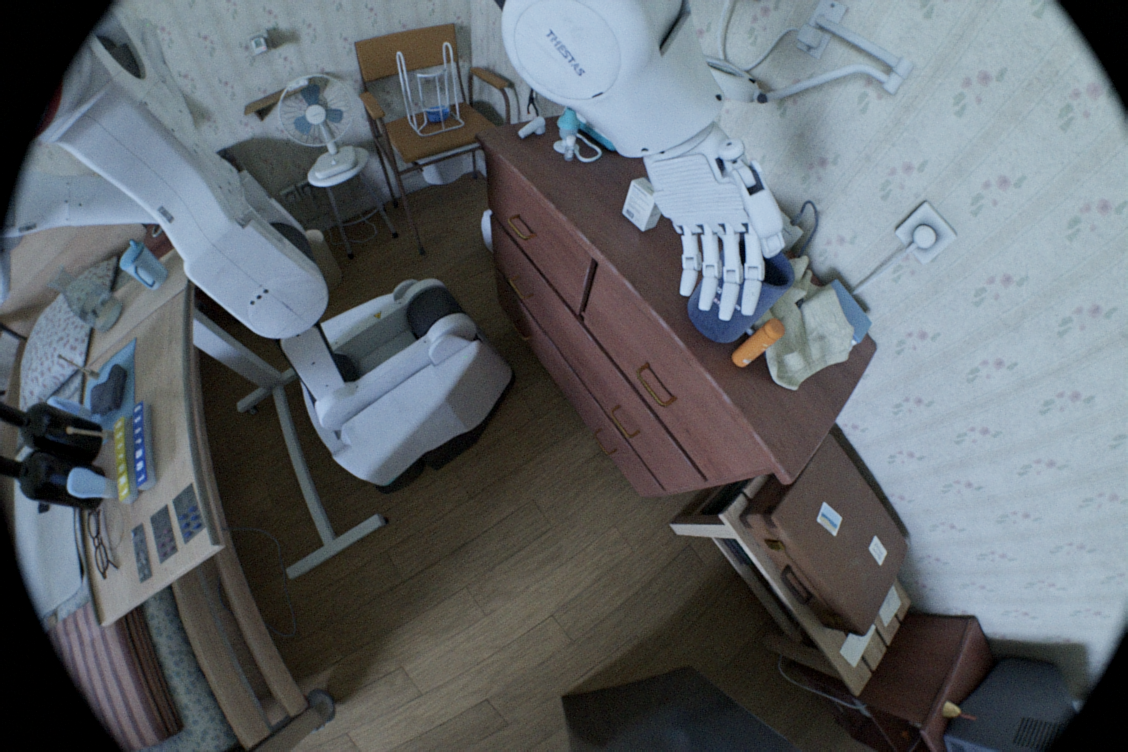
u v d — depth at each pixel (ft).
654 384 2.047
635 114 0.460
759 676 2.963
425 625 2.817
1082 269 0.601
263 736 1.063
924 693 1.399
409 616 2.824
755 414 1.479
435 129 3.747
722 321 1.455
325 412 2.238
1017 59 0.449
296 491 3.113
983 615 1.490
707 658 3.046
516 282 3.220
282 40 2.137
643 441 2.631
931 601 2.033
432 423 2.781
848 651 1.970
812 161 1.676
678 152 0.574
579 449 3.973
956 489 1.644
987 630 1.443
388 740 2.096
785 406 1.528
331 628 2.550
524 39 0.362
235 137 2.627
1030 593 1.078
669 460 2.408
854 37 0.894
